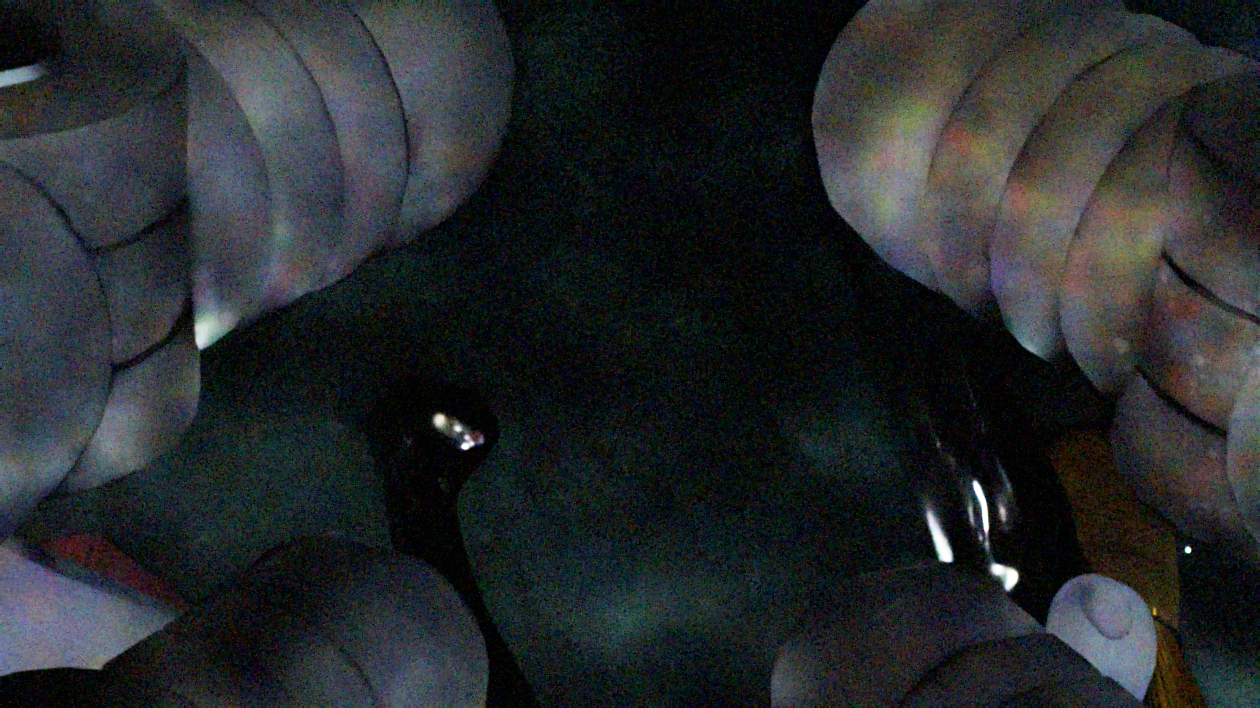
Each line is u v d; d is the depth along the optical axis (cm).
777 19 38.0
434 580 12.1
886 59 9.9
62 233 7.8
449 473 48.2
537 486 53.2
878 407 47.9
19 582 27.8
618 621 58.7
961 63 9.7
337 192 9.3
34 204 7.8
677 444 50.5
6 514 7.7
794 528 53.0
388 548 57.2
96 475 8.6
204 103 8.7
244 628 11.4
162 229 8.4
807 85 39.4
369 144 9.4
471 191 10.3
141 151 8.2
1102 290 9.0
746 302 45.3
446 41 9.8
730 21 38.3
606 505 53.5
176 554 59.4
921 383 35.9
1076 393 46.3
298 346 49.4
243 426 52.9
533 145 42.0
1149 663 34.8
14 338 7.4
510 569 57.1
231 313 9.1
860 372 46.9
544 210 43.7
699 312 45.9
